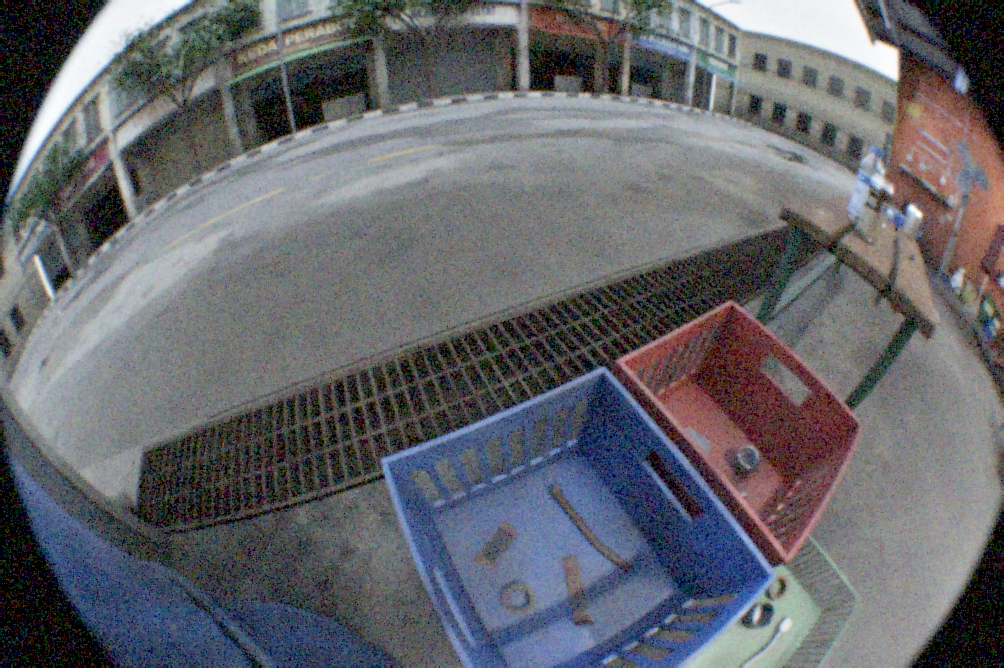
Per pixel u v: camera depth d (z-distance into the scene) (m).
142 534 0.259
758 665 0.211
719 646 0.271
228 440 0.590
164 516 0.386
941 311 0.871
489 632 0.346
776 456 0.489
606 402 0.443
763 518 0.423
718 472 0.305
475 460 0.583
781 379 0.672
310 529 0.457
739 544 0.246
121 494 0.308
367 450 0.861
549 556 0.440
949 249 0.582
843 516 0.368
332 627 0.306
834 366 0.679
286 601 0.340
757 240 1.285
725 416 0.607
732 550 0.257
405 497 0.342
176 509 0.411
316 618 0.316
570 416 0.469
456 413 0.961
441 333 0.846
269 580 0.361
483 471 0.458
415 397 0.929
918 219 0.402
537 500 0.515
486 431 0.384
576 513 0.482
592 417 0.498
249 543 0.406
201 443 0.559
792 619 0.255
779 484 0.468
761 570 0.213
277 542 0.424
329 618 0.336
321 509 0.490
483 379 0.729
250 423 0.648
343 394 0.792
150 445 0.507
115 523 0.189
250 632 0.143
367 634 0.328
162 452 0.511
